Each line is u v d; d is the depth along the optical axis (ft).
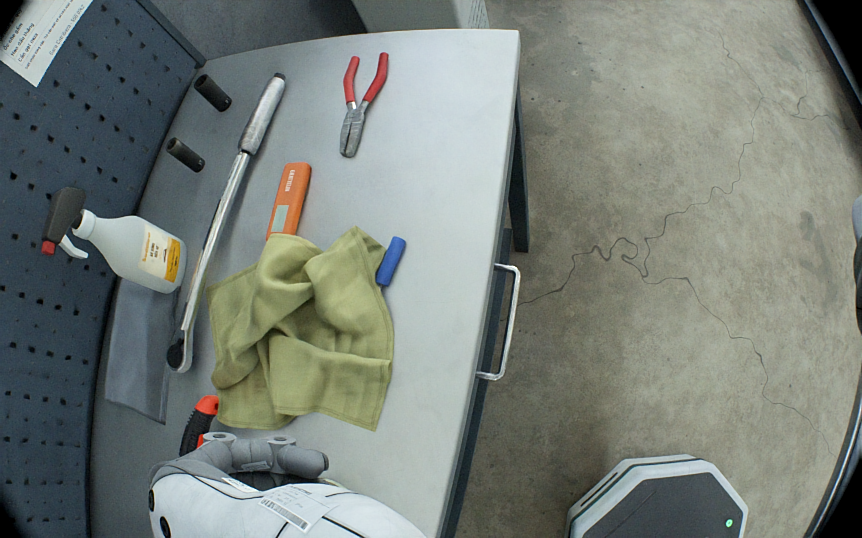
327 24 4.035
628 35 4.956
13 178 1.369
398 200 1.710
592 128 4.723
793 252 3.658
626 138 4.583
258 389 1.638
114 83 1.741
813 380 3.203
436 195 1.675
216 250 1.886
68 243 1.263
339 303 1.576
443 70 1.841
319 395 1.554
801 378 3.274
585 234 4.427
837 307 3.281
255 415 1.612
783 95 4.105
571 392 4.041
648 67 4.751
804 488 2.854
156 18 1.856
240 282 1.796
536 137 4.867
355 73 1.968
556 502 3.759
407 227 1.669
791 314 3.506
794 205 3.769
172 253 1.816
